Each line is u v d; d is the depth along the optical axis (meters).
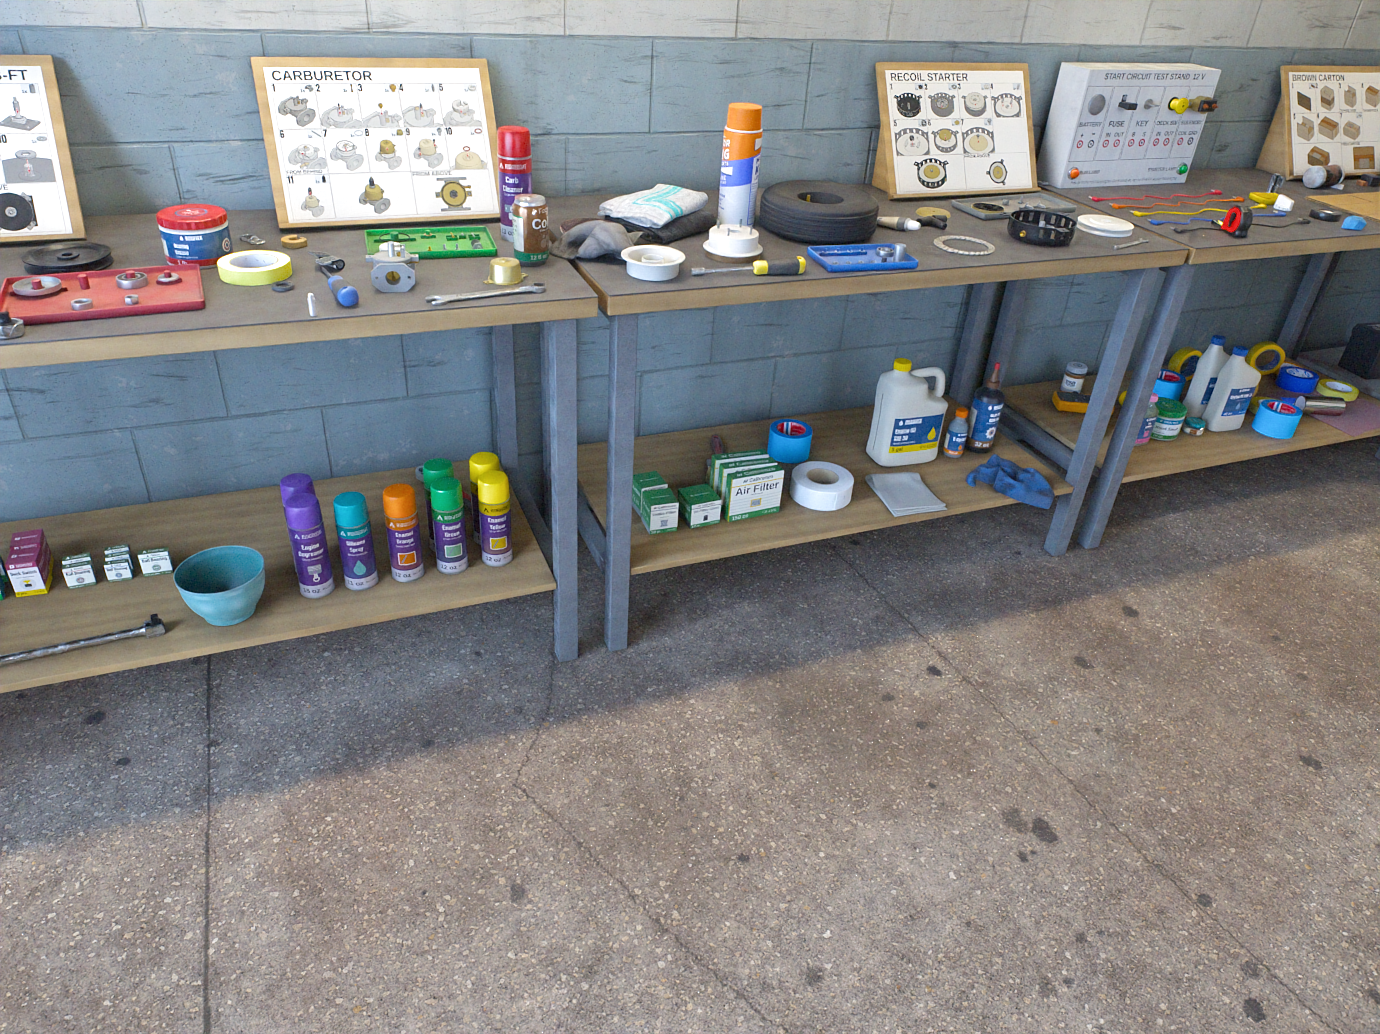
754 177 2.098
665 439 2.670
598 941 1.637
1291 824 1.947
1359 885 1.831
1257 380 2.860
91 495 2.226
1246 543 2.834
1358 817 1.973
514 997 1.546
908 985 1.605
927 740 2.081
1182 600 2.573
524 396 2.512
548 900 1.697
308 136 1.929
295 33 1.908
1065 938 1.697
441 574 2.092
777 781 1.958
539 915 1.671
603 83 2.179
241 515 2.234
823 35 2.313
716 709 2.121
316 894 1.679
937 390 2.586
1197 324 3.345
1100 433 2.512
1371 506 3.066
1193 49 2.739
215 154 1.965
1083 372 3.053
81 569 1.961
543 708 2.091
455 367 2.399
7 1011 1.478
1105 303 3.127
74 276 1.634
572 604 2.139
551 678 2.171
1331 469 3.263
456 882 1.716
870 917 1.708
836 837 1.850
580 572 2.512
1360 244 2.453
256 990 1.530
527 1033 1.499
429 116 2.009
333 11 1.913
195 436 2.245
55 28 1.765
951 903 1.743
